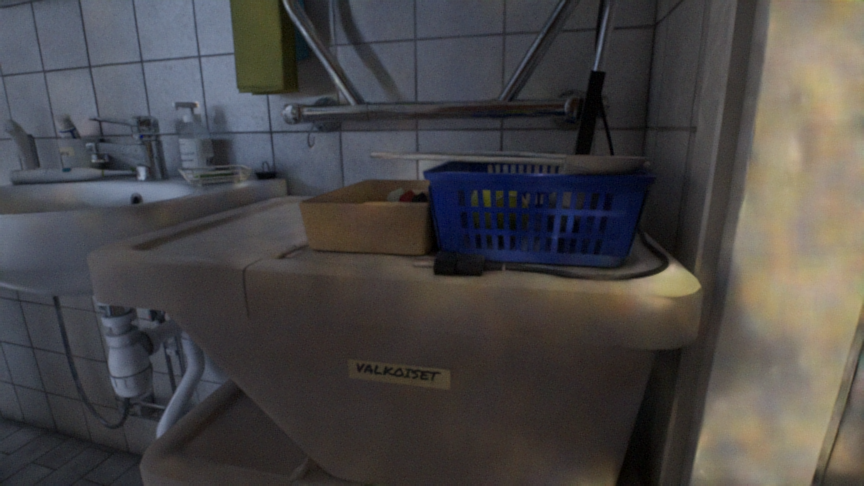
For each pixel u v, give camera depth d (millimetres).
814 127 305
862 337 340
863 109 294
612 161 349
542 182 374
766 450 372
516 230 396
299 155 849
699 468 393
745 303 347
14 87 1005
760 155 319
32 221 505
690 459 400
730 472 386
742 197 330
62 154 907
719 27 344
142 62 893
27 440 1277
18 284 597
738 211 334
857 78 291
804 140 309
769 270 336
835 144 304
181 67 869
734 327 354
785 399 357
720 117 341
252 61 723
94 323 1135
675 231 498
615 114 686
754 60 317
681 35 506
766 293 341
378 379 407
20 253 516
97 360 1173
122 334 799
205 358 1055
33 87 988
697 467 393
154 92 901
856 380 368
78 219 524
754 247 335
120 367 798
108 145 755
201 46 846
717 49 347
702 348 389
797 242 326
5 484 1107
